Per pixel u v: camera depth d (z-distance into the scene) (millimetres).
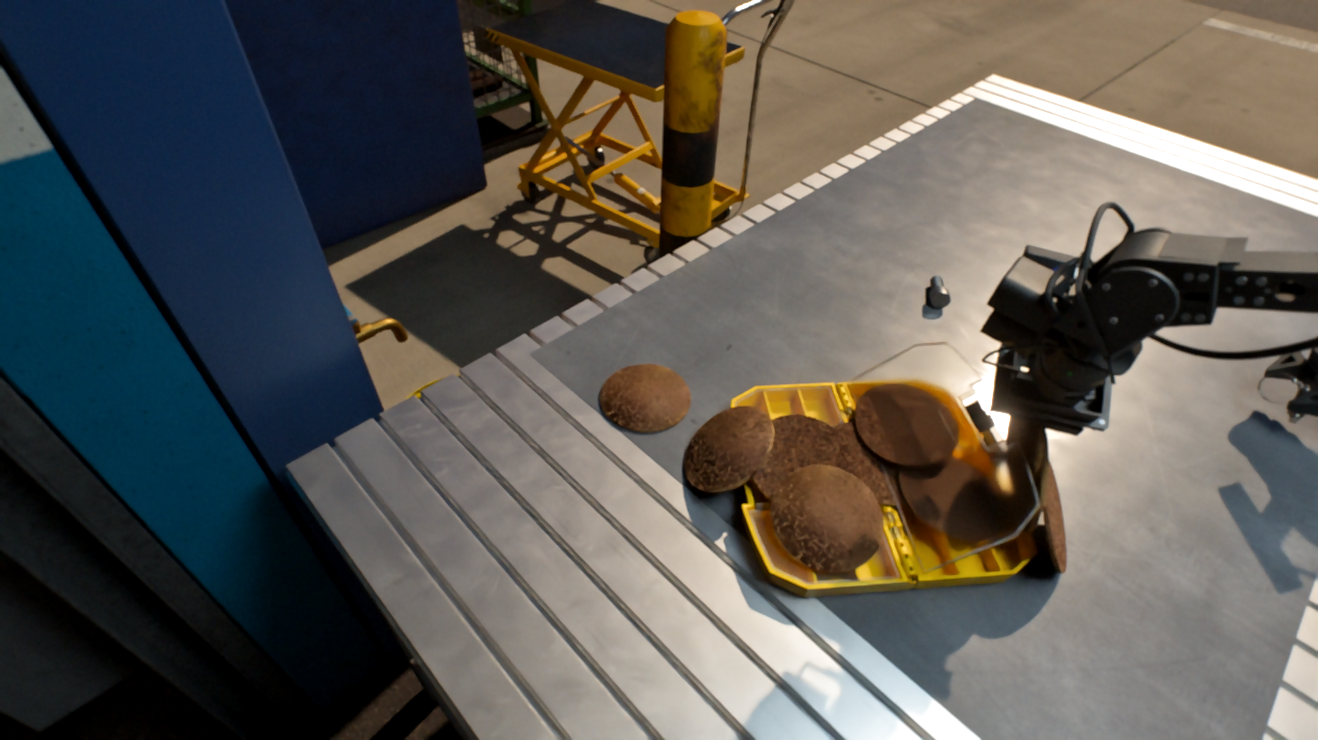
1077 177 1416
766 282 1122
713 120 1308
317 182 2209
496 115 3009
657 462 849
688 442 874
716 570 747
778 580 722
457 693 646
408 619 696
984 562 761
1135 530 801
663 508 803
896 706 652
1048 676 676
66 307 646
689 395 926
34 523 786
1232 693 670
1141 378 988
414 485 814
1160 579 756
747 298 1090
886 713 646
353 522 775
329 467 828
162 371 740
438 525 776
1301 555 784
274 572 1013
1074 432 675
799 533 736
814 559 719
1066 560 757
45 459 705
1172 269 497
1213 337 1059
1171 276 500
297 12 1915
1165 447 895
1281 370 909
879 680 668
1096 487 844
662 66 2012
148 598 949
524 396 923
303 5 1916
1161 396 962
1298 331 1077
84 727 1263
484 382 939
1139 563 770
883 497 776
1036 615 721
